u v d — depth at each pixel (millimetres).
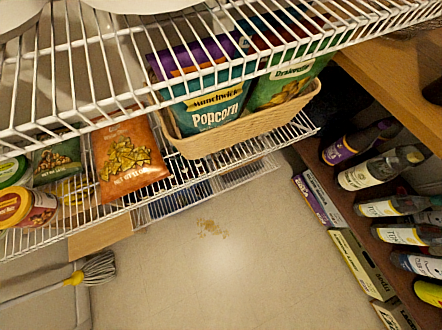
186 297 956
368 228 709
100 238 887
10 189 380
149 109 179
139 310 935
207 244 1066
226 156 764
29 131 525
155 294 964
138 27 200
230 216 1135
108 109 572
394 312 823
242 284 979
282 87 327
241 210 1150
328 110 705
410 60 430
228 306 938
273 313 923
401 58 433
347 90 682
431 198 481
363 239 692
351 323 902
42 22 336
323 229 1095
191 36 476
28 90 428
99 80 477
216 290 968
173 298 955
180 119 308
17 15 164
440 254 605
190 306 940
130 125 479
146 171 438
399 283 630
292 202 1168
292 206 1157
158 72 289
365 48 451
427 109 365
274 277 991
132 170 429
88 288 974
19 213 357
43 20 334
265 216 1132
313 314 919
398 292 620
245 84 288
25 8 167
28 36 345
